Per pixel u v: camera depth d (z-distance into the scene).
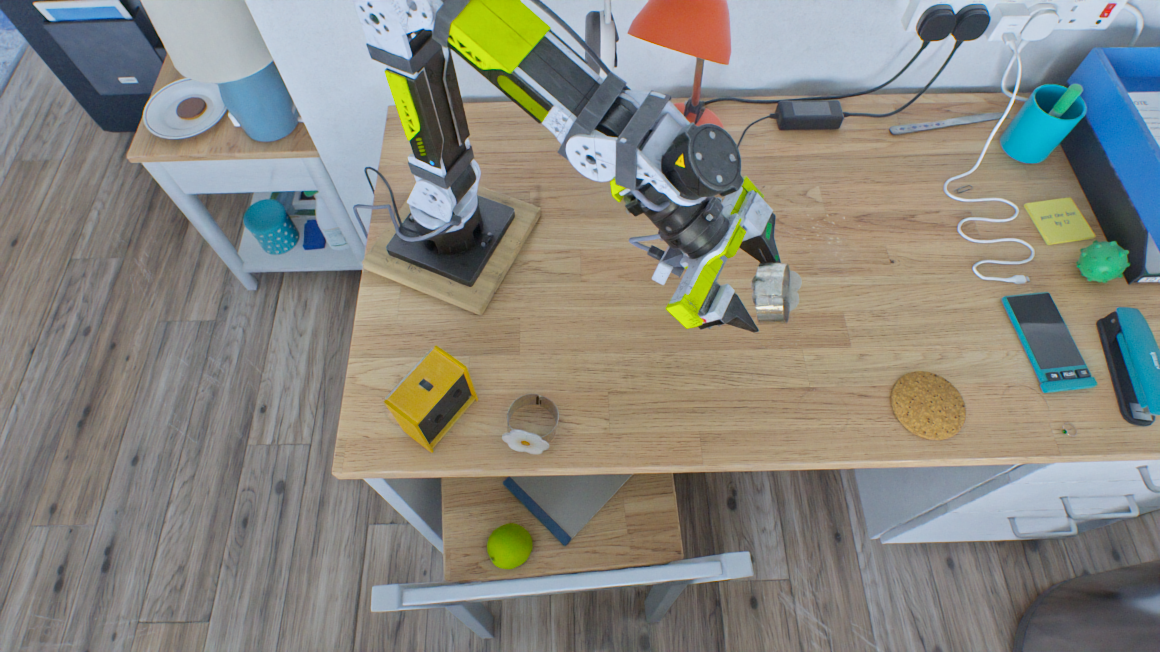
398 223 1.008
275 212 1.716
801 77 1.141
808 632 1.421
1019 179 1.057
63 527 1.546
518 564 1.027
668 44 0.765
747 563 0.674
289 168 1.423
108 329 1.797
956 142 1.095
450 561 1.071
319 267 1.763
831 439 0.858
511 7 0.605
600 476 1.126
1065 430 0.852
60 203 2.007
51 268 1.894
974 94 1.147
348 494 1.576
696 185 0.586
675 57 1.101
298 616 1.450
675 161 0.591
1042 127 1.010
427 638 1.426
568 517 1.094
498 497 1.119
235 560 1.507
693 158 0.576
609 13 0.810
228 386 1.712
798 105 1.099
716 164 0.589
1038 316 0.927
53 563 1.508
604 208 1.040
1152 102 1.028
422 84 0.696
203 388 1.710
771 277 0.673
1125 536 1.502
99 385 1.718
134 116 1.980
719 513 1.543
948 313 0.943
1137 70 1.047
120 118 1.986
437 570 1.492
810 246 1.001
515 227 1.001
